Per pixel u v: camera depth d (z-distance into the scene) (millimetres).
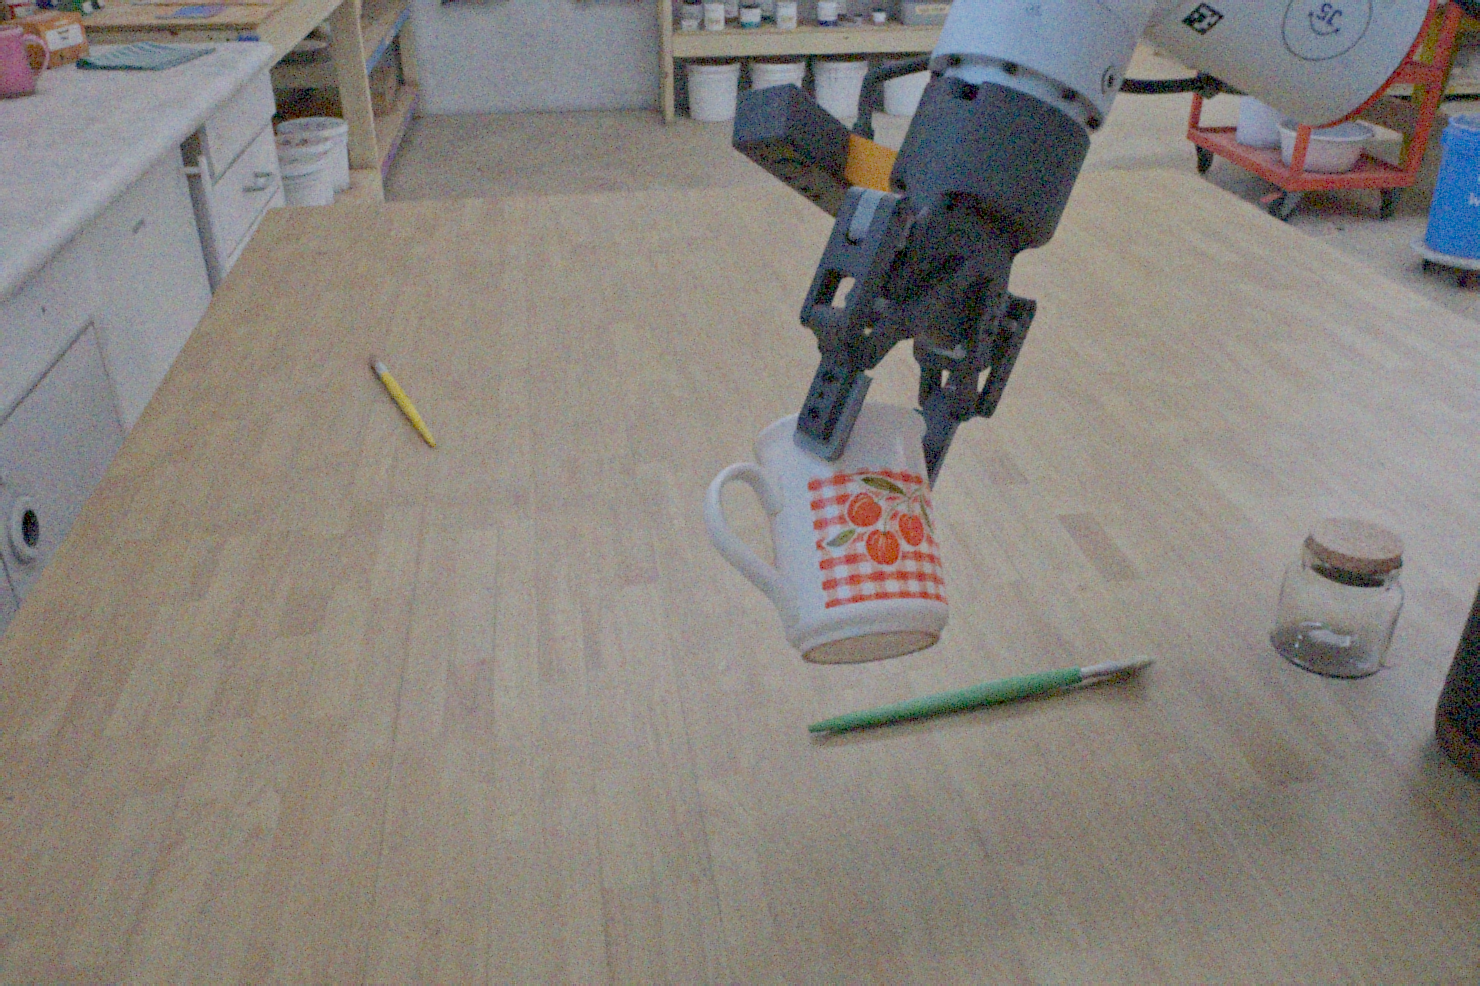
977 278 532
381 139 4787
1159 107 5965
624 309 1256
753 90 535
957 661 734
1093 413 1036
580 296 1290
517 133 5528
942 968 539
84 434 1412
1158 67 6893
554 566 828
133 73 2051
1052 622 769
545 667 730
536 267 1373
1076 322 1220
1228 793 635
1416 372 1109
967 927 559
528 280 1335
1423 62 4122
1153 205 1580
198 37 2430
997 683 696
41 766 656
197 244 1968
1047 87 499
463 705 700
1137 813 622
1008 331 572
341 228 1505
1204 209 1564
